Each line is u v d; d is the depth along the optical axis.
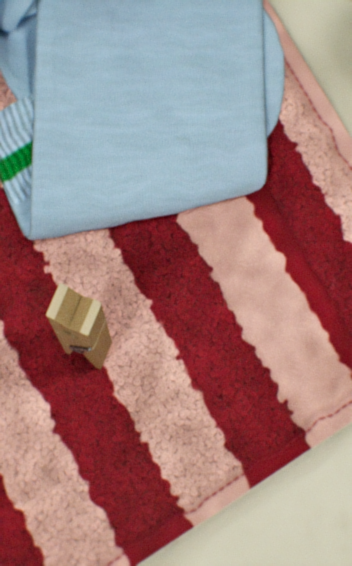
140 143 0.478
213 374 0.477
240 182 0.478
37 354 0.478
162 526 0.469
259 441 0.473
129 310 0.481
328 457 0.477
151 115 0.482
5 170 0.483
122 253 0.484
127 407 0.475
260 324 0.480
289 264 0.483
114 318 0.480
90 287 0.482
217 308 0.481
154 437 0.474
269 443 0.473
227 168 0.476
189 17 0.490
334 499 0.475
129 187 0.473
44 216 0.472
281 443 0.473
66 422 0.475
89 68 0.486
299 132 0.490
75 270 0.483
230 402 0.476
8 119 0.481
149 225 0.485
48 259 0.483
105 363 0.477
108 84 0.485
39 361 0.478
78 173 0.474
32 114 0.481
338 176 0.488
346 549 0.472
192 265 0.483
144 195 0.474
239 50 0.490
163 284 0.482
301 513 0.474
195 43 0.488
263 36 0.492
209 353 0.478
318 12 0.501
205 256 0.483
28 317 0.480
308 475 0.476
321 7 0.502
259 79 0.488
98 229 0.485
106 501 0.471
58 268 0.483
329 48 0.499
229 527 0.473
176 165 0.475
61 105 0.482
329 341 0.479
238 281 0.482
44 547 0.468
